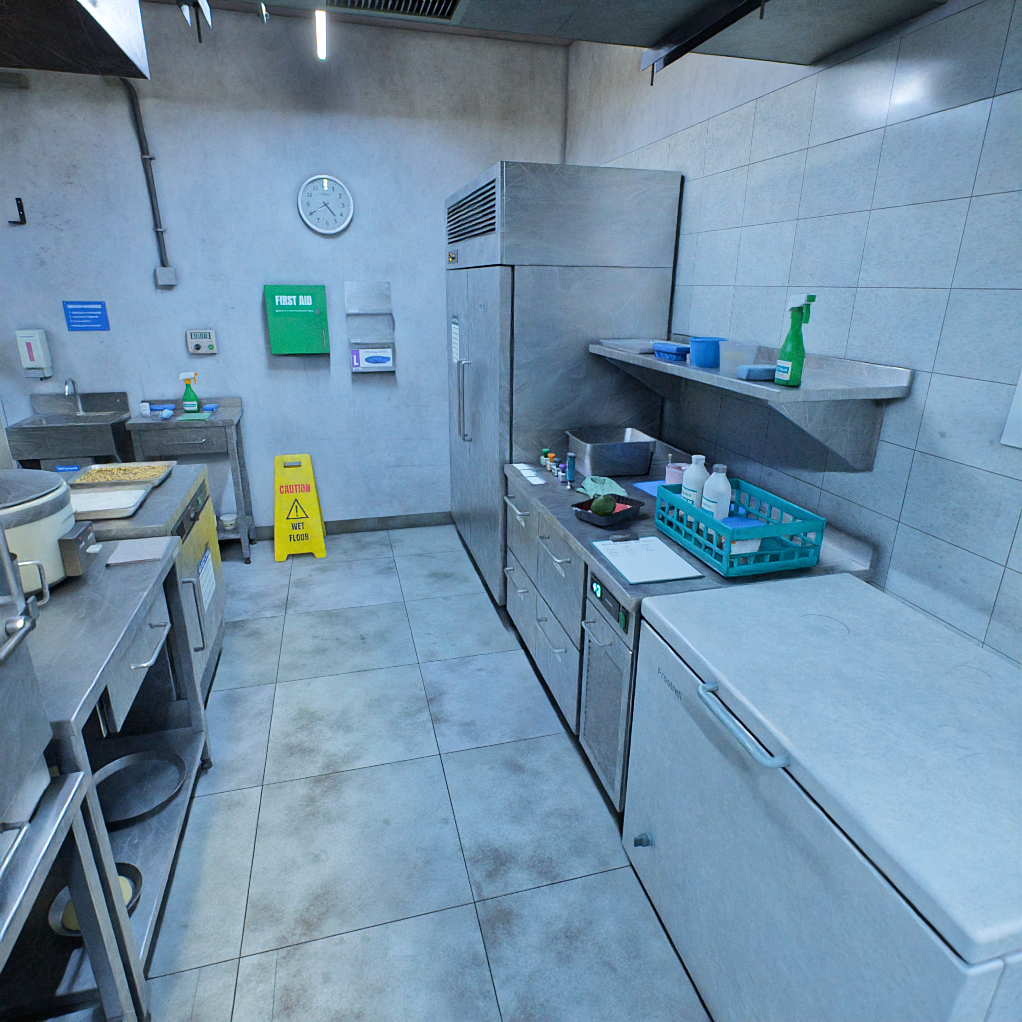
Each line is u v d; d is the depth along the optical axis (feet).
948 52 4.913
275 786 7.025
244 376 12.535
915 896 2.810
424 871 6.030
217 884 5.880
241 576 11.996
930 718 3.820
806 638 4.673
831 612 5.048
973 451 4.965
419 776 7.188
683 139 8.571
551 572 7.510
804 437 6.767
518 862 6.134
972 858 2.885
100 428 11.050
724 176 7.762
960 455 5.072
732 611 5.049
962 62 4.814
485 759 7.454
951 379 5.097
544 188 8.177
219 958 5.239
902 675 4.240
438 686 8.791
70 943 4.813
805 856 3.529
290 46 11.044
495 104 12.155
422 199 12.351
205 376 12.354
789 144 6.649
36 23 4.849
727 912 4.368
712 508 6.076
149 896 5.184
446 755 7.511
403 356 13.201
